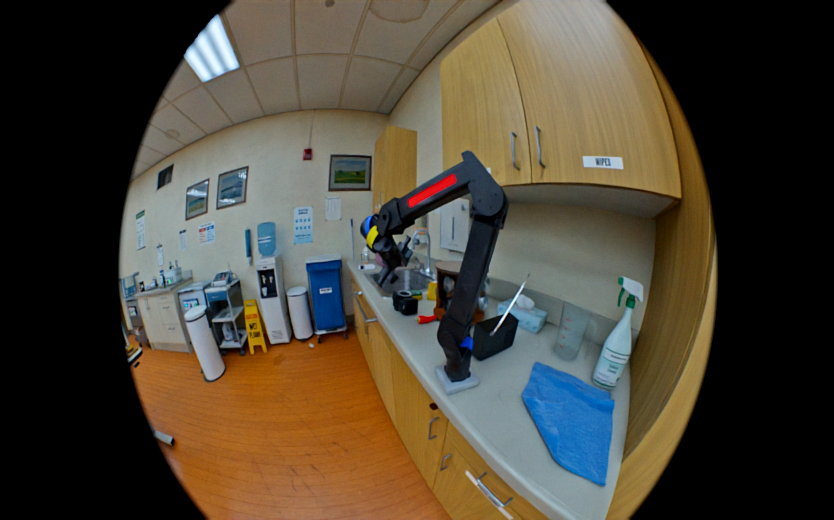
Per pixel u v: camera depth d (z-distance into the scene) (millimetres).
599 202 337
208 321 856
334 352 1877
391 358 827
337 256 2015
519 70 311
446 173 333
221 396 686
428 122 1375
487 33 328
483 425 282
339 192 2201
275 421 829
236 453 369
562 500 73
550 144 325
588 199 361
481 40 370
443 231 1206
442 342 383
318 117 1772
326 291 1968
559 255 608
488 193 279
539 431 224
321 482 549
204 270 1214
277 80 852
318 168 1980
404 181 1619
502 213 284
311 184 1984
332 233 2264
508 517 161
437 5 457
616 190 200
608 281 395
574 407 238
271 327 1683
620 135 130
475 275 334
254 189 1551
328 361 1711
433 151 1370
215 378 785
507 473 175
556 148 313
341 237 2337
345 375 1560
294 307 1871
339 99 1656
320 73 1068
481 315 721
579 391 263
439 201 361
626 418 113
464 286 350
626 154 133
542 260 691
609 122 143
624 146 131
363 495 550
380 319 771
